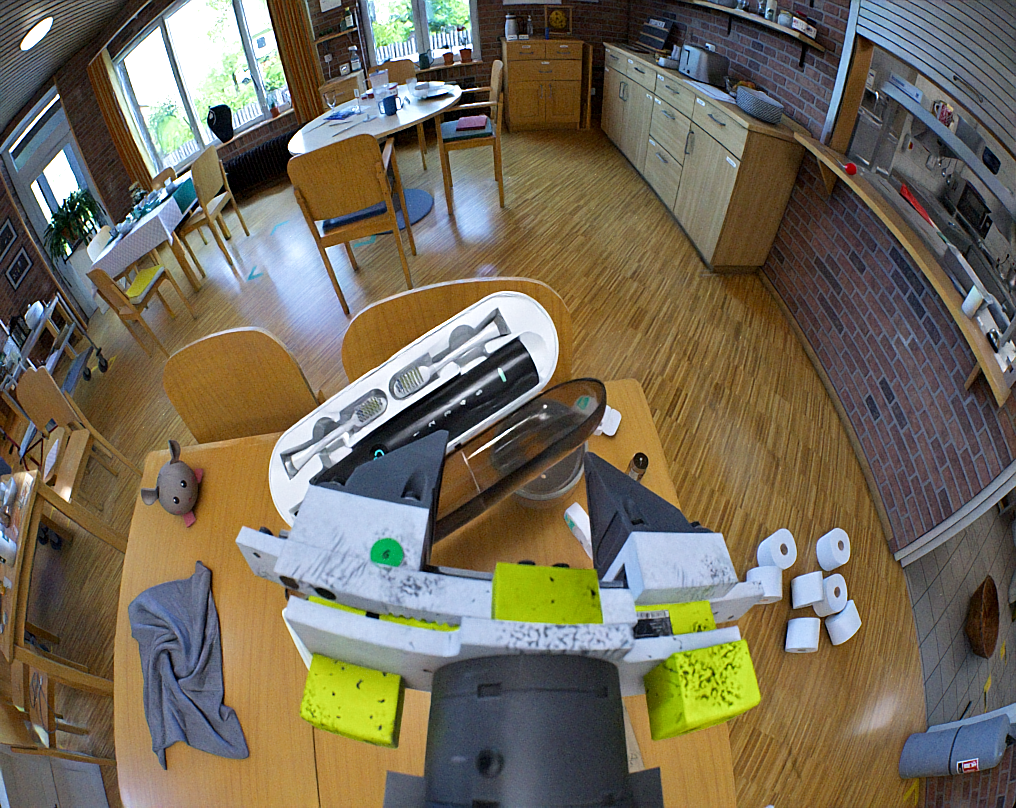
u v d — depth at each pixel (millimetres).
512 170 2692
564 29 2680
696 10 1632
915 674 590
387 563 94
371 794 319
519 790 52
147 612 416
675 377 1547
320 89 2542
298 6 1961
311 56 2363
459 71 2950
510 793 52
